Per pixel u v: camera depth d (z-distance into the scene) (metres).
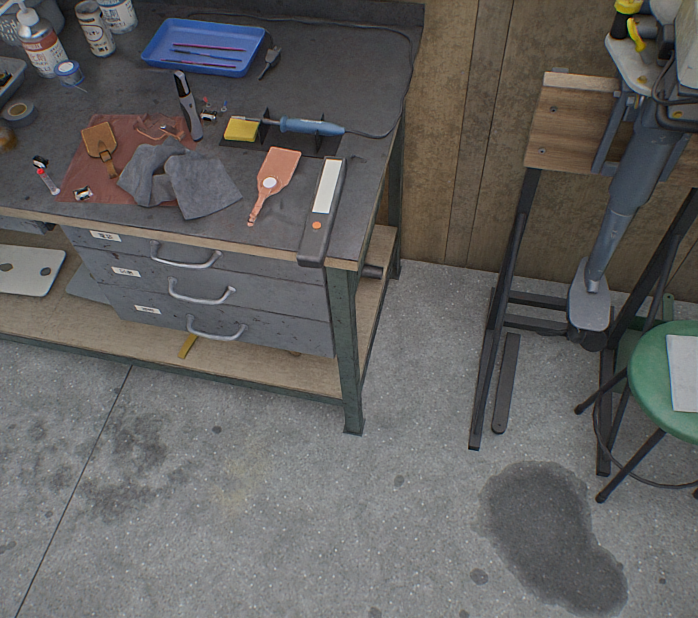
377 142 1.204
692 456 1.708
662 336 1.399
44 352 2.011
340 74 1.317
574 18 1.307
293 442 1.799
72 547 1.682
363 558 1.622
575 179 1.661
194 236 1.113
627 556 1.585
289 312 1.321
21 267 1.904
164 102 1.304
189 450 1.806
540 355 1.896
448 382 1.868
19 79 1.348
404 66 1.317
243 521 1.690
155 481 1.764
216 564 1.636
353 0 1.370
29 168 1.225
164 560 1.649
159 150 1.128
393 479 1.725
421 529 1.651
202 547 1.661
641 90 0.927
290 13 1.432
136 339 1.763
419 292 2.043
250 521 1.689
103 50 1.376
